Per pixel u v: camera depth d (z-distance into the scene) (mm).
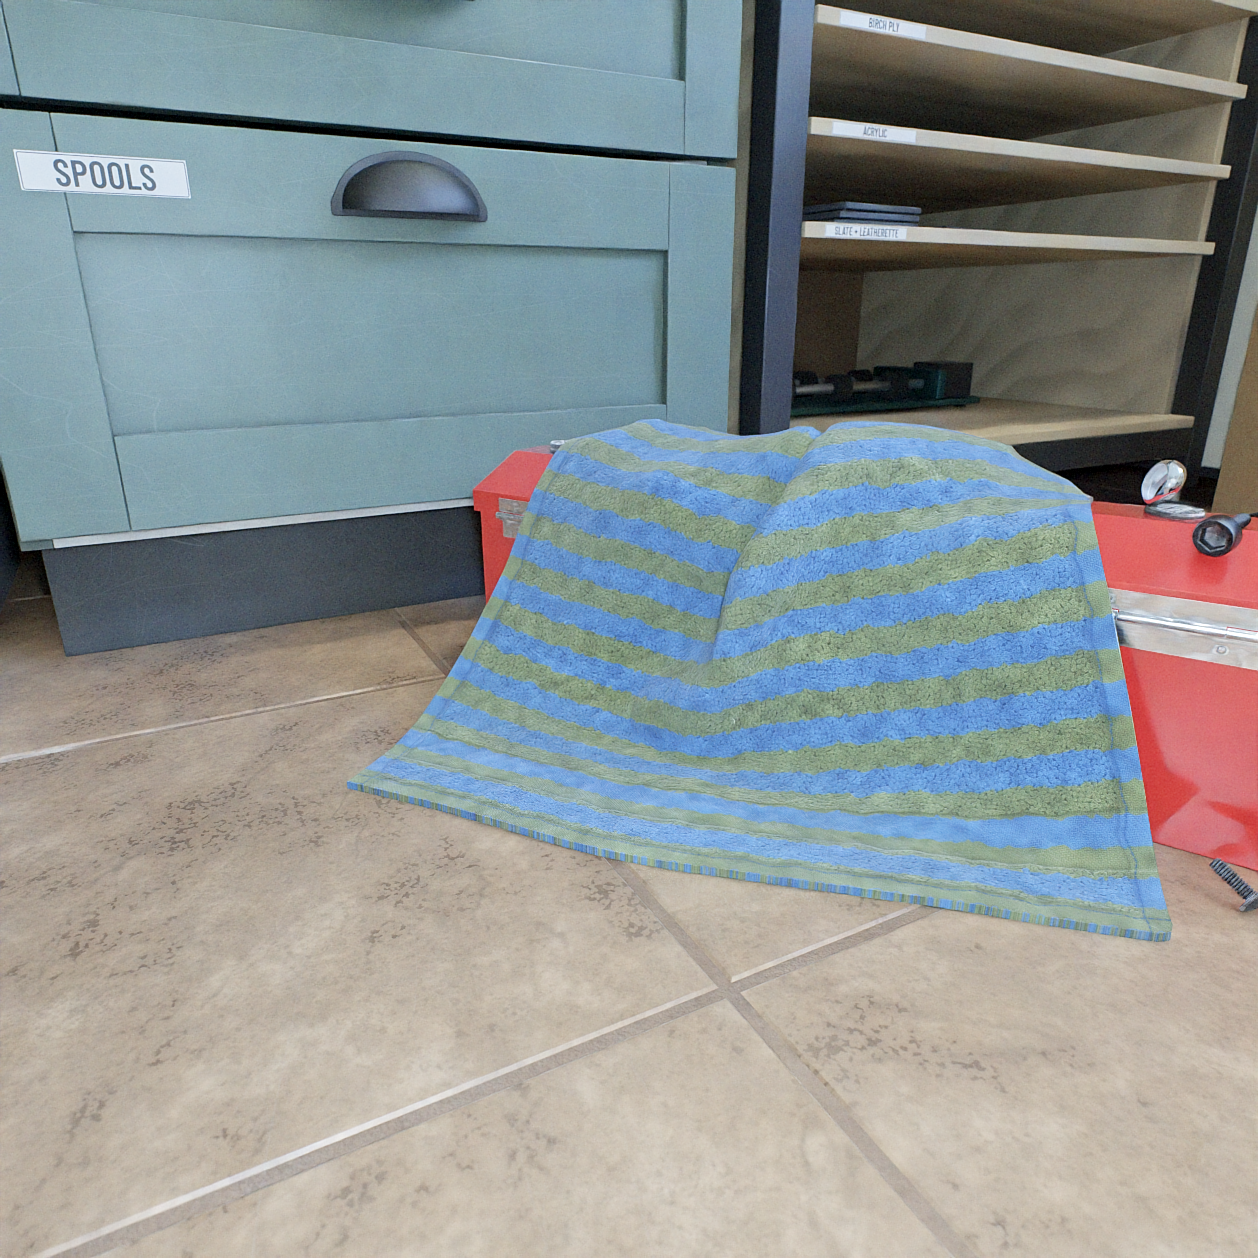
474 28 580
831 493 444
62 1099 279
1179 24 936
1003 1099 279
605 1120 272
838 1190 250
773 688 461
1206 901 372
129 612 645
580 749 490
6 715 544
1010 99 930
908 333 1379
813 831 413
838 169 886
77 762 487
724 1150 262
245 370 578
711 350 725
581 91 616
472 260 623
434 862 399
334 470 615
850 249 883
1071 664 394
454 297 625
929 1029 306
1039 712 403
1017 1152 261
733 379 829
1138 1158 259
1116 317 1085
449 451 649
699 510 491
